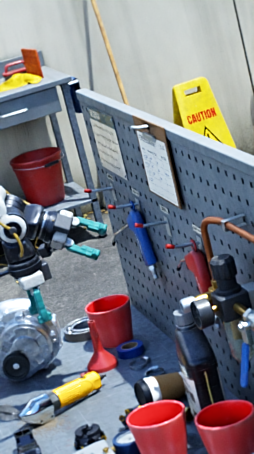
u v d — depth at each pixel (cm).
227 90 767.8
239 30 763.6
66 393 276.4
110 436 260.3
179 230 265.9
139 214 290.0
